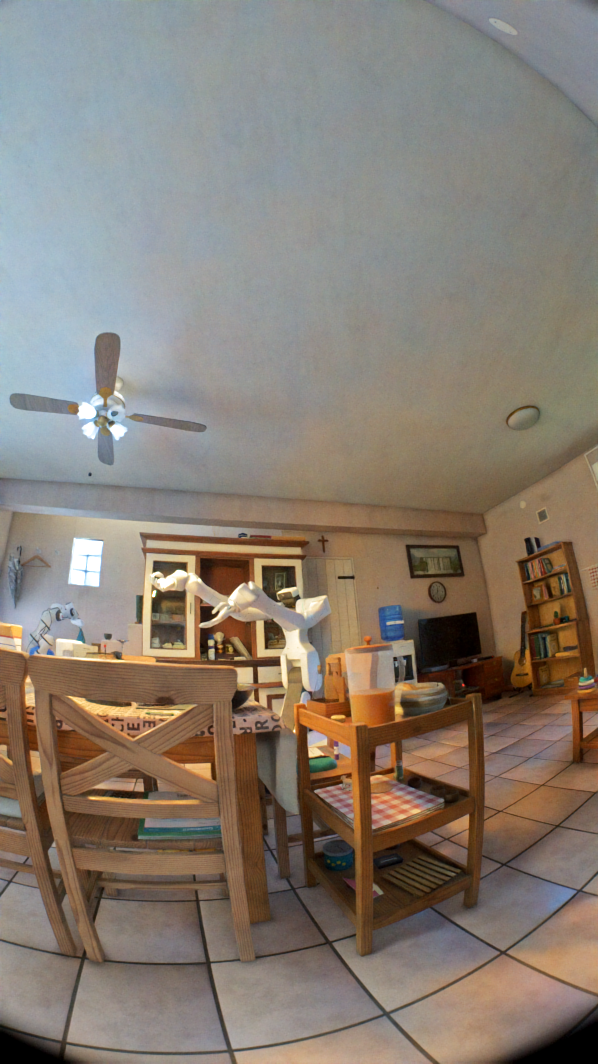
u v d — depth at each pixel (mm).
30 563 3582
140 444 2723
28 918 328
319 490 3718
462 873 585
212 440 2763
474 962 259
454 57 440
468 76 503
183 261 1349
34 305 1377
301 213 1173
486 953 276
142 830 573
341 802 806
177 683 670
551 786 1082
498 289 1479
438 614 4072
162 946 395
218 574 3501
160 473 3184
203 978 294
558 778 1128
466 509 4489
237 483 3471
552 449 3052
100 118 634
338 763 1178
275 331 1813
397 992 225
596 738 1190
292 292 1576
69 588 3642
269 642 3112
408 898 530
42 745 525
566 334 1689
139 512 3304
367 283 1527
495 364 2025
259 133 821
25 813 448
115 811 524
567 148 653
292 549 3412
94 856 455
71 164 778
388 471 3400
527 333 1740
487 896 512
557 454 3148
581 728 1282
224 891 698
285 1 295
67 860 421
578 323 1585
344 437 2830
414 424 2684
